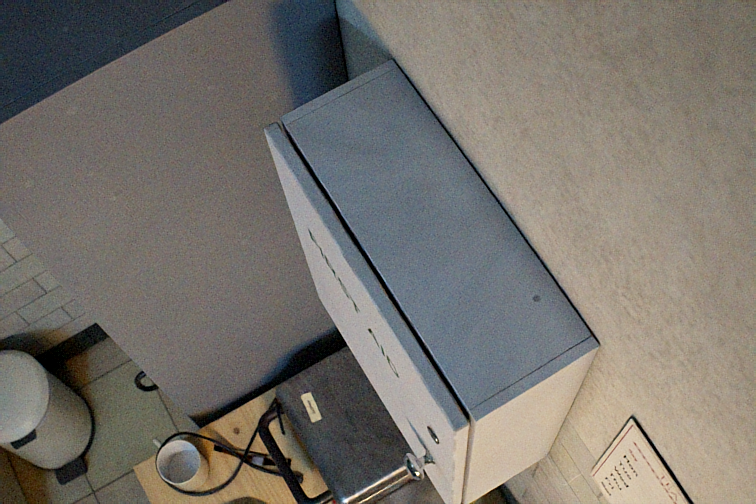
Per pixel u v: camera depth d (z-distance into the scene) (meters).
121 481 2.574
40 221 1.084
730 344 0.589
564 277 0.830
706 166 0.509
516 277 0.858
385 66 0.959
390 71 0.956
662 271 0.634
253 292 1.548
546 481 1.351
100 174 1.077
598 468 1.028
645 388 0.779
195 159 1.158
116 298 1.326
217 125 1.125
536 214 0.814
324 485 1.796
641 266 0.663
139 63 0.960
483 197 0.892
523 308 0.845
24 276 2.264
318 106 0.944
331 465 1.696
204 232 1.311
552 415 0.996
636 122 0.560
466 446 0.886
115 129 1.026
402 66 0.951
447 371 0.826
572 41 0.581
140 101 1.011
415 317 0.848
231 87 1.079
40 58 0.946
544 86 0.658
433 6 0.777
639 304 0.701
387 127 0.929
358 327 1.075
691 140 0.510
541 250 0.851
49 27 0.962
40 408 2.291
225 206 1.285
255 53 1.052
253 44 1.037
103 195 1.113
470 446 0.906
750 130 0.449
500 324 0.841
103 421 2.648
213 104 1.087
